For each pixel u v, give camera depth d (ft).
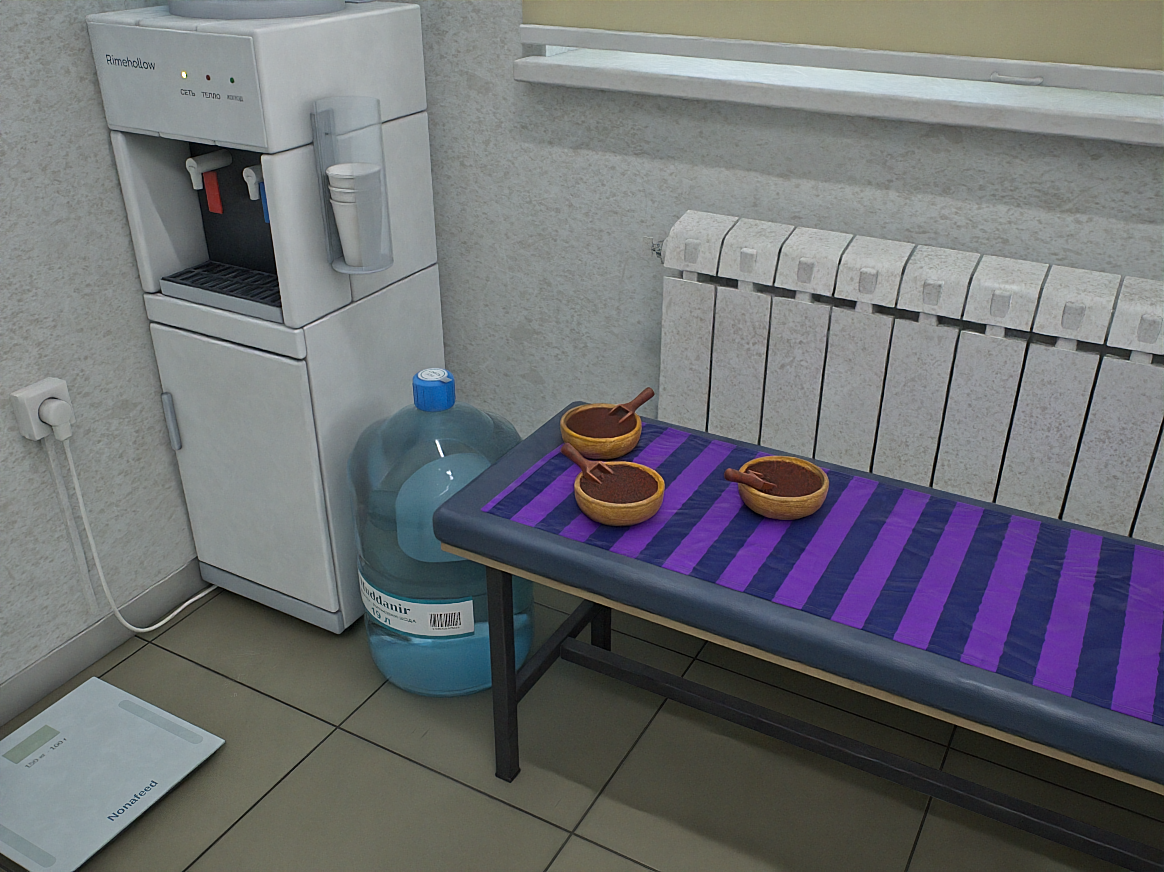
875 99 4.192
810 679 5.413
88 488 5.256
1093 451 4.137
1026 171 4.183
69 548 5.239
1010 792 4.749
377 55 4.789
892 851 4.462
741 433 4.901
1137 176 3.999
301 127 4.478
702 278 4.747
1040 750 3.274
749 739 5.037
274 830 4.556
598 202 5.196
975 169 4.273
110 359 5.193
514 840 4.511
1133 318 3.894
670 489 4.281
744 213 4.843
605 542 3.944
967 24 4.014
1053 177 4.144
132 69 4.554
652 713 5.193
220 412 5.256
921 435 4.464
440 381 4.816
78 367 5.043
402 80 4.980
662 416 5.081
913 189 4.426
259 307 4.839
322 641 5.676
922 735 5.062
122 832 4.518
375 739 5.035
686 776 4.831
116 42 4.533
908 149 4.369
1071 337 3.999
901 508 4.157
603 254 5.307
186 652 5.595
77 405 5.088
